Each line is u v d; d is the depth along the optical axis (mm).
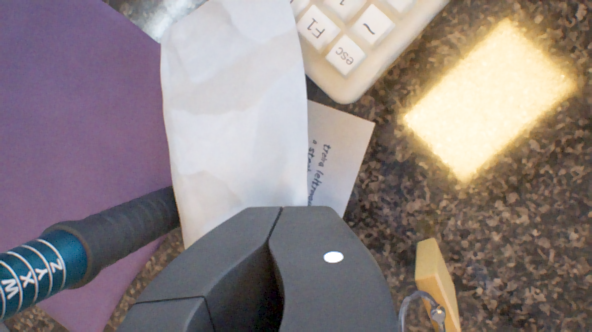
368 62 219
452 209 237
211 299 112
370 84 226
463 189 234
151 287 114
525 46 217
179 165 232
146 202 228
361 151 243
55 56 283
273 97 201
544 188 225
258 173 199
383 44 216
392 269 250
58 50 282
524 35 217
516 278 234
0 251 318
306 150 170
